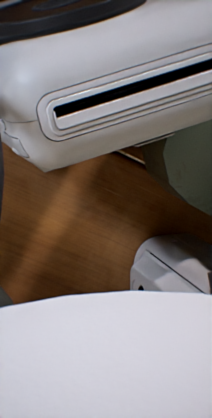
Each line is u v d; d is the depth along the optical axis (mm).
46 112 242
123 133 251
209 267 348
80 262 388
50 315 79
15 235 377
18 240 377
